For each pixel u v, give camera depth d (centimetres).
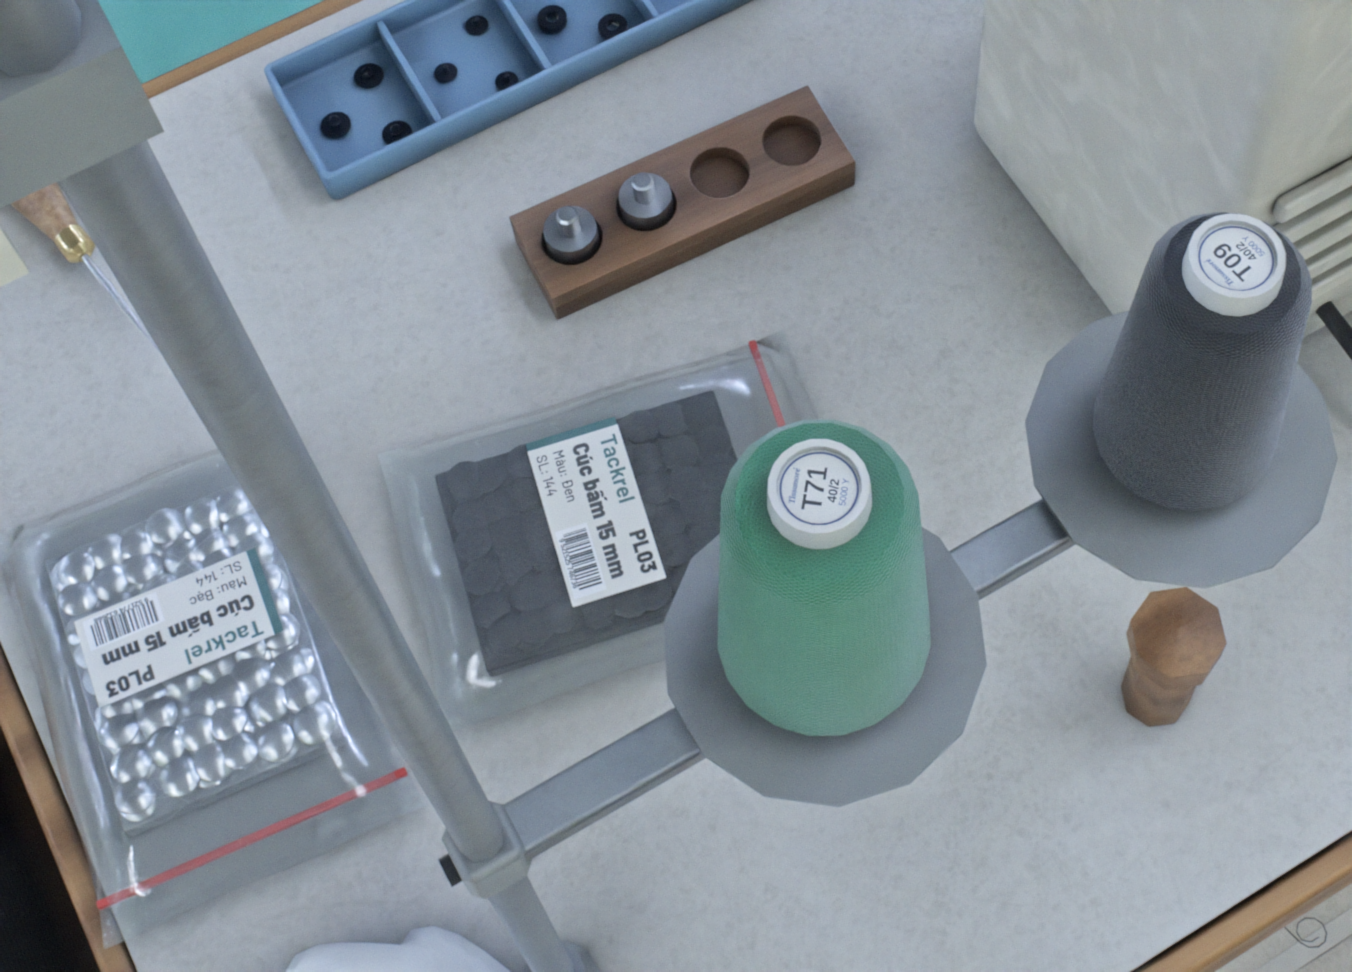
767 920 79.5
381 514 87.7
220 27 136.0
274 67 96.5
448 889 80.2
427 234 94.2
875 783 61.9
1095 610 85.2
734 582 56.0
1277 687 83.6
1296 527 65.6
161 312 32.9
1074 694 83.6
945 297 92.3
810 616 54.8
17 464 89.1
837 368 90.7
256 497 39.0
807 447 54.6
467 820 57.5
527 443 86.0
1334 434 88.8
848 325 91.7
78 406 90.4
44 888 108.6
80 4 28.0
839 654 56.8
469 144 96.5
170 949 79.3
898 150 96.0
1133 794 81.6
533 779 82.2
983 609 85.3
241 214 94.9
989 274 92.8
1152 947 78.8
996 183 95.1
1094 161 85.1
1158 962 78.7
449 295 92.7
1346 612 85.0
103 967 79.2
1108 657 84.3
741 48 98.9
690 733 62.9
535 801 62.4
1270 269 57.2
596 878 80.4
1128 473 64.6
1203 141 75.4
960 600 64.6
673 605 64.7
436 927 78.3
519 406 90.0
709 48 98.9
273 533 40.8
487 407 90.0
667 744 63.2
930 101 97.3
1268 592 85.5
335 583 42.7
